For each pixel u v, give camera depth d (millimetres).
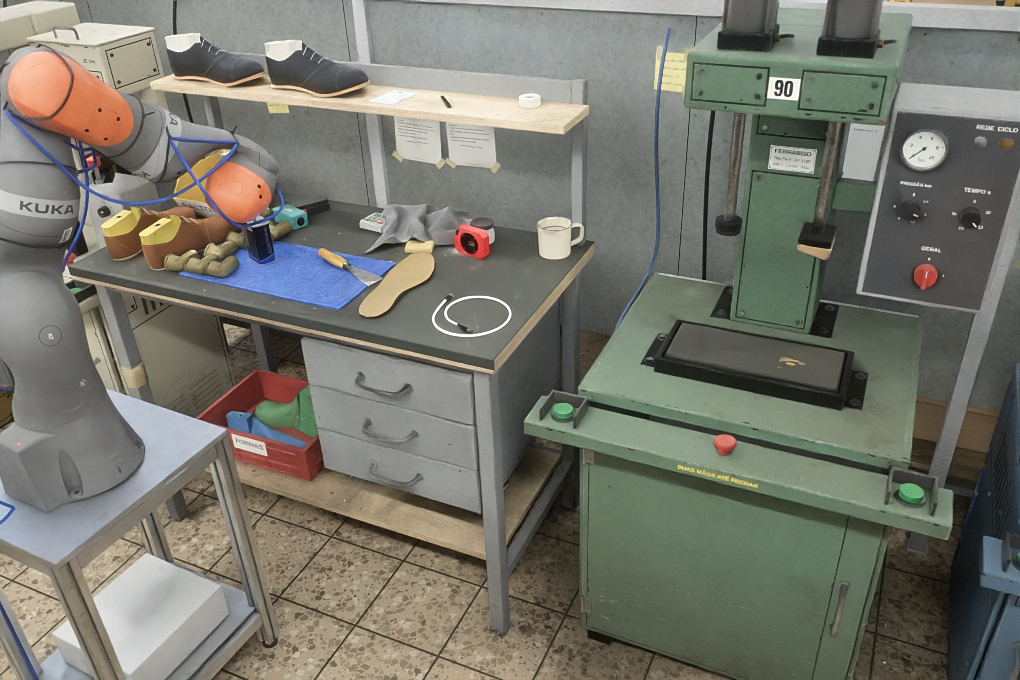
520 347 2067
